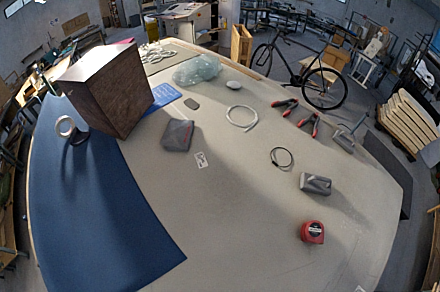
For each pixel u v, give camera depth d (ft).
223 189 1.547
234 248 1.208
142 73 1.803
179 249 1.177
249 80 2.717
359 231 1.180
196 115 2.145
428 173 4.197
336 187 1.532
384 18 11.433
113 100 1.489
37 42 8.645
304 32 17.409
